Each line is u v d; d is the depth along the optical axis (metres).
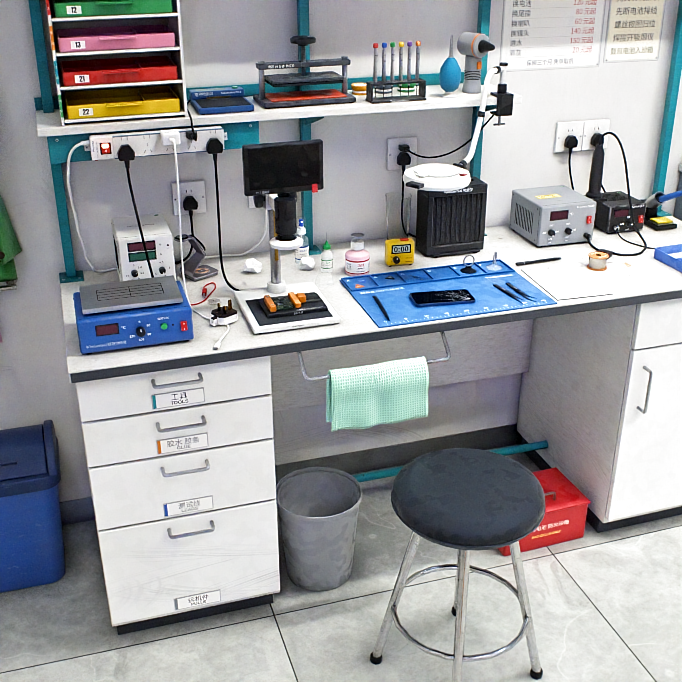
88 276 2.338
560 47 2.511
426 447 2.954
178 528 2.125
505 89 2.288
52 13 2.008
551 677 2.136
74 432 2.561
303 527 2.302
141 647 2.228
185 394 1.983
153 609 2.201
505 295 2.203
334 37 2.318
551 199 2.519
